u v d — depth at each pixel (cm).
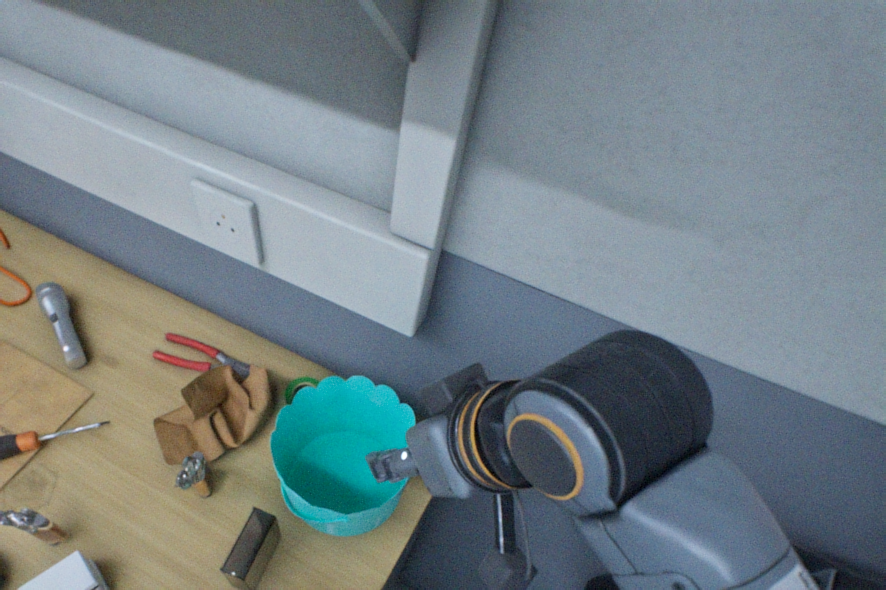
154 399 79.9
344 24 40.6
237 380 77.9
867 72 28.8
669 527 19.5
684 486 20.2
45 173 81.0
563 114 37.5
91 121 59.5
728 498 19.6
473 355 62.4
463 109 38.2
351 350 75.2
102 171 66.0
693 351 46.8
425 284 53.4
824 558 58.3
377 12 30.5
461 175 45.3
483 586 123.8
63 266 92.9
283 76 46.8
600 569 87.2
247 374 80.4
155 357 82.6
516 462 23.8
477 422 28.4
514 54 36.3
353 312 68.0
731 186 35.7
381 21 31.7
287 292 72.2
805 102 30.9
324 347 78.3
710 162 35.3
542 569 99.1
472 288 54.3
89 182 69.5
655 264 42.5
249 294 77.7
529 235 46.3
